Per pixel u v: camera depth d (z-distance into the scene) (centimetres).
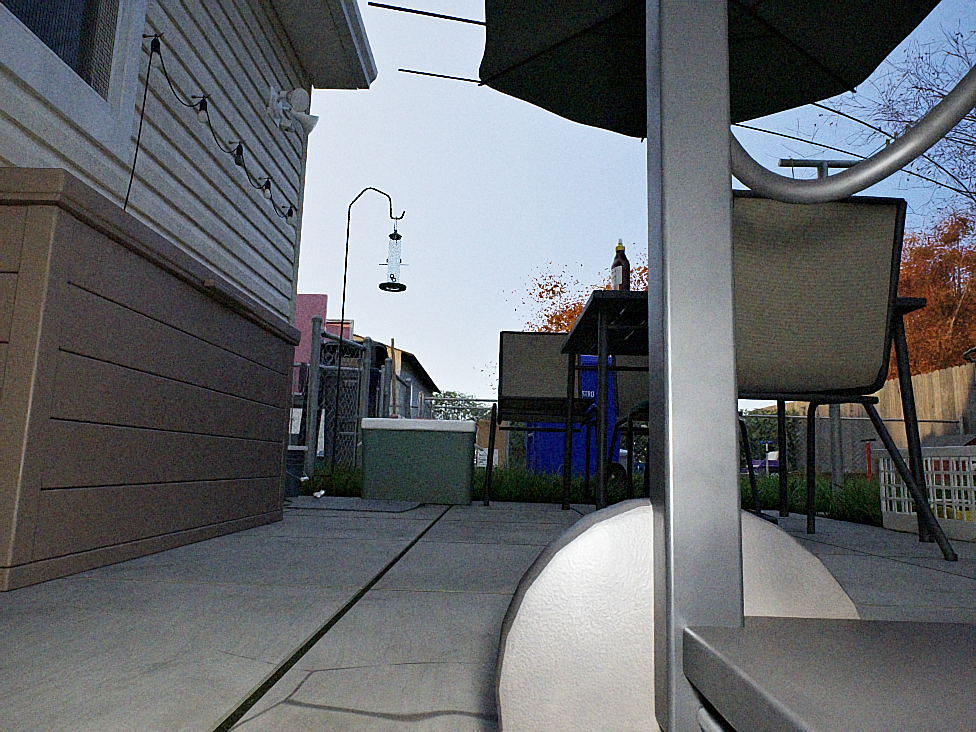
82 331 99.5
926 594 103.4
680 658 26.3
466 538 163.0
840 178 31.2
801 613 28.7
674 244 28.9
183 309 131.3
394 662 60.4
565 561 29.2
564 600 28.9
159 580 96.4
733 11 283.8
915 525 216.1
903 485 223.0
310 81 423.7
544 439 501.6
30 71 173.4
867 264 161.3
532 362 358.0
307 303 662.0
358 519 206.8
